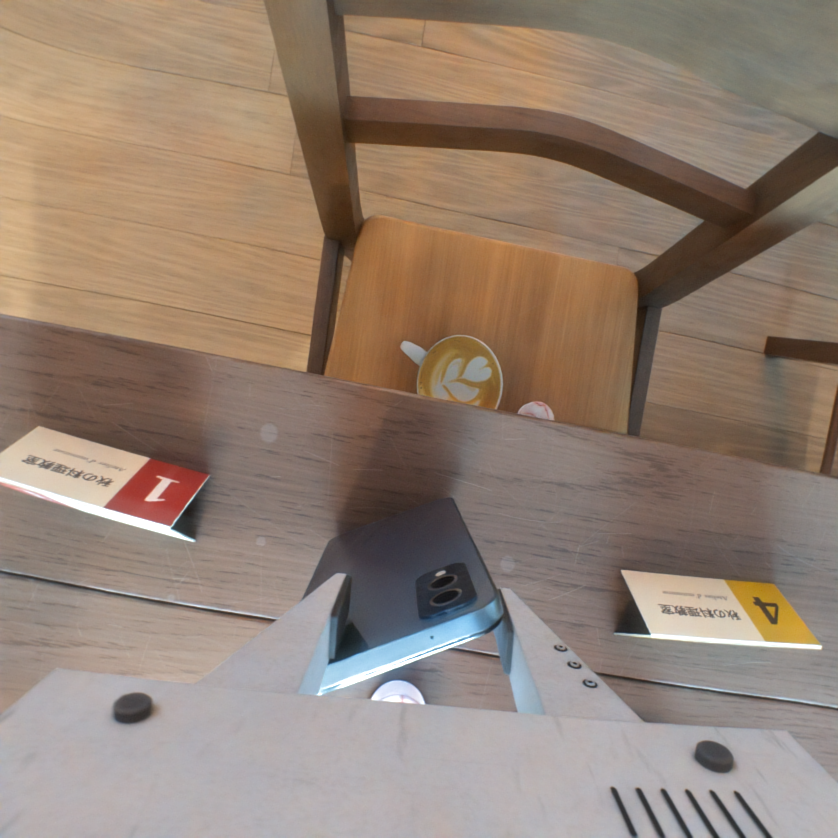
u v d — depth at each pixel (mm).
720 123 1052
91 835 70
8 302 1001
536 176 1040
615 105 1039
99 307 1011
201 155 1005
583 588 349
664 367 1078
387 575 234
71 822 71
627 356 613
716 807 84
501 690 350
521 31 1021
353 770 86
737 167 1060
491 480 341
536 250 601
